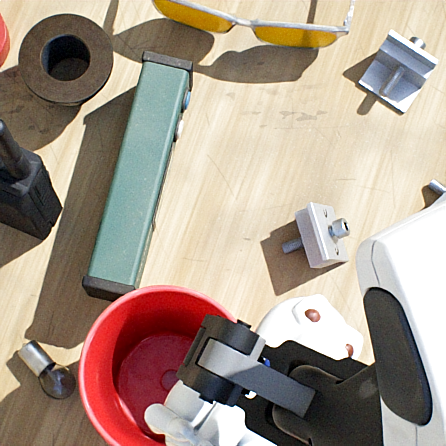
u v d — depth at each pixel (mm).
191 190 795
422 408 250
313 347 434
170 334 765
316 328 446
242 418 432
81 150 799
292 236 791
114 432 679
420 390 249
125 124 803
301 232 771
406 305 248
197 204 793
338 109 811
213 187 796
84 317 775
